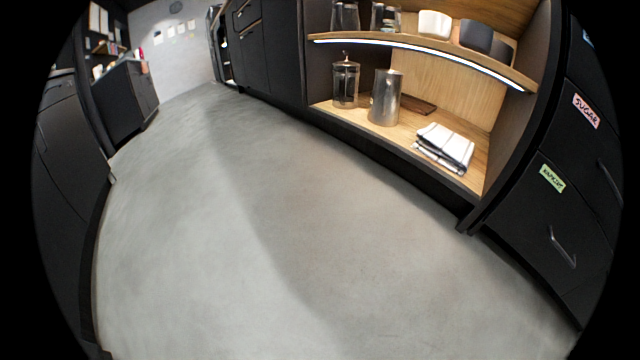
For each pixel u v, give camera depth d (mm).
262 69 742
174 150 684
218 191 472
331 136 686
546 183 127
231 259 322
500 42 153
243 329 215
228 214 412
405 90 824
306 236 374
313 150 615
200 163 582
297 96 624
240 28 707
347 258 335
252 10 522
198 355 145
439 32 213
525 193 175
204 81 2665
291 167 548
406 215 408
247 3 514
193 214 404
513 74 126
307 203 443
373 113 493
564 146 76
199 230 368
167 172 550
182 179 514
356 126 498
